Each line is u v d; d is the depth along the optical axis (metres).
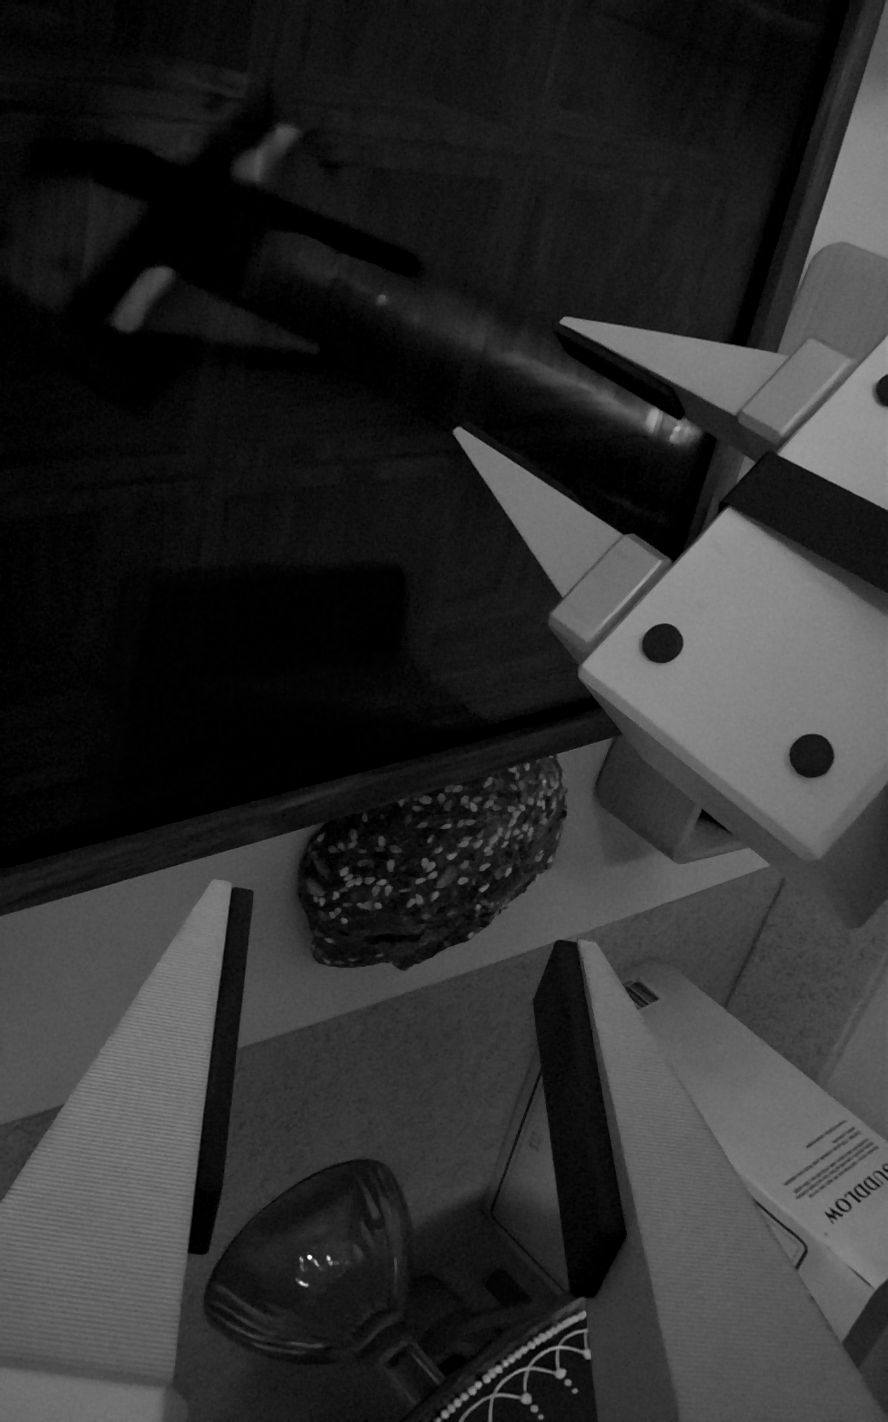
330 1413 0.898
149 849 0.291
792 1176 0.708
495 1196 0.862
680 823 0.543
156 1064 0.096
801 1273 0.686
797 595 0.201
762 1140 0.727
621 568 0.227
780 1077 0.775
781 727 0.193
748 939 0.941
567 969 0.119
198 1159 0.092
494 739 0.359
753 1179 0.701
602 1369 0.095
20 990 0.414
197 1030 0.100
